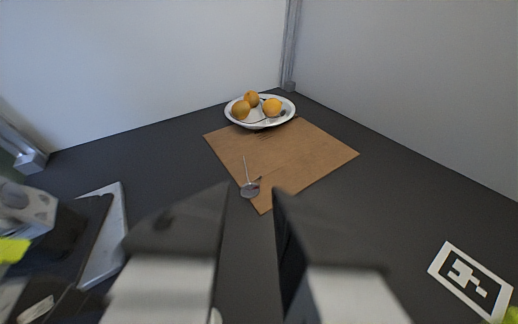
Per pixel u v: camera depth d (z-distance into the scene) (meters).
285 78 0.762
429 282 0.270
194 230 0.053
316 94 0.695
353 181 0.413
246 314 0.246
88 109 0.488
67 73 0.424
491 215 0.348
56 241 0.261
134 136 0.552
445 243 0.311
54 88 0.428
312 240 0.056
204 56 0.568
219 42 0.567
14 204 0.213
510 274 0.276
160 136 0.551
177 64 0.540
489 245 0.307
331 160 0.459
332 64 0.591
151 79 0.527
